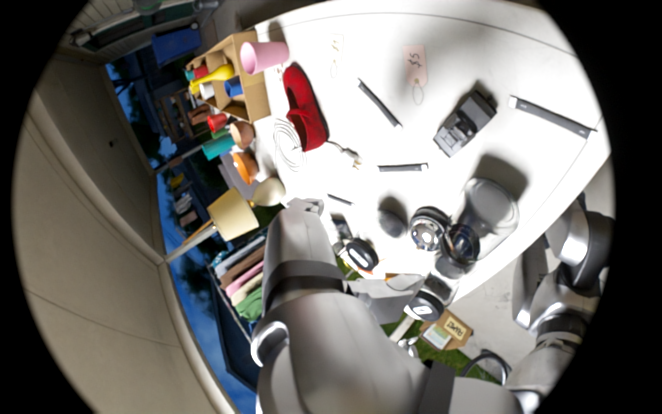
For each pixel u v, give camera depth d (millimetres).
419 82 199
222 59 595
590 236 80
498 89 122
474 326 1099
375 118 297
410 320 1661
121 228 1605
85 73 1283
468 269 274
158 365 934
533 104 95
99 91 1826
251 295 1539
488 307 924
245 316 1633
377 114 289
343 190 486
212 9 1511
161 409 578
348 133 367
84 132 1272
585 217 93
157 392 683
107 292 920
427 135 238
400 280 122
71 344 334
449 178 242
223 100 709
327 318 58
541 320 129
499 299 823
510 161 149
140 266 1751
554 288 124
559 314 100
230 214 650
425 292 261
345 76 288
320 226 122
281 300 78
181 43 2284
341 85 307
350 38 229
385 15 165
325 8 215
